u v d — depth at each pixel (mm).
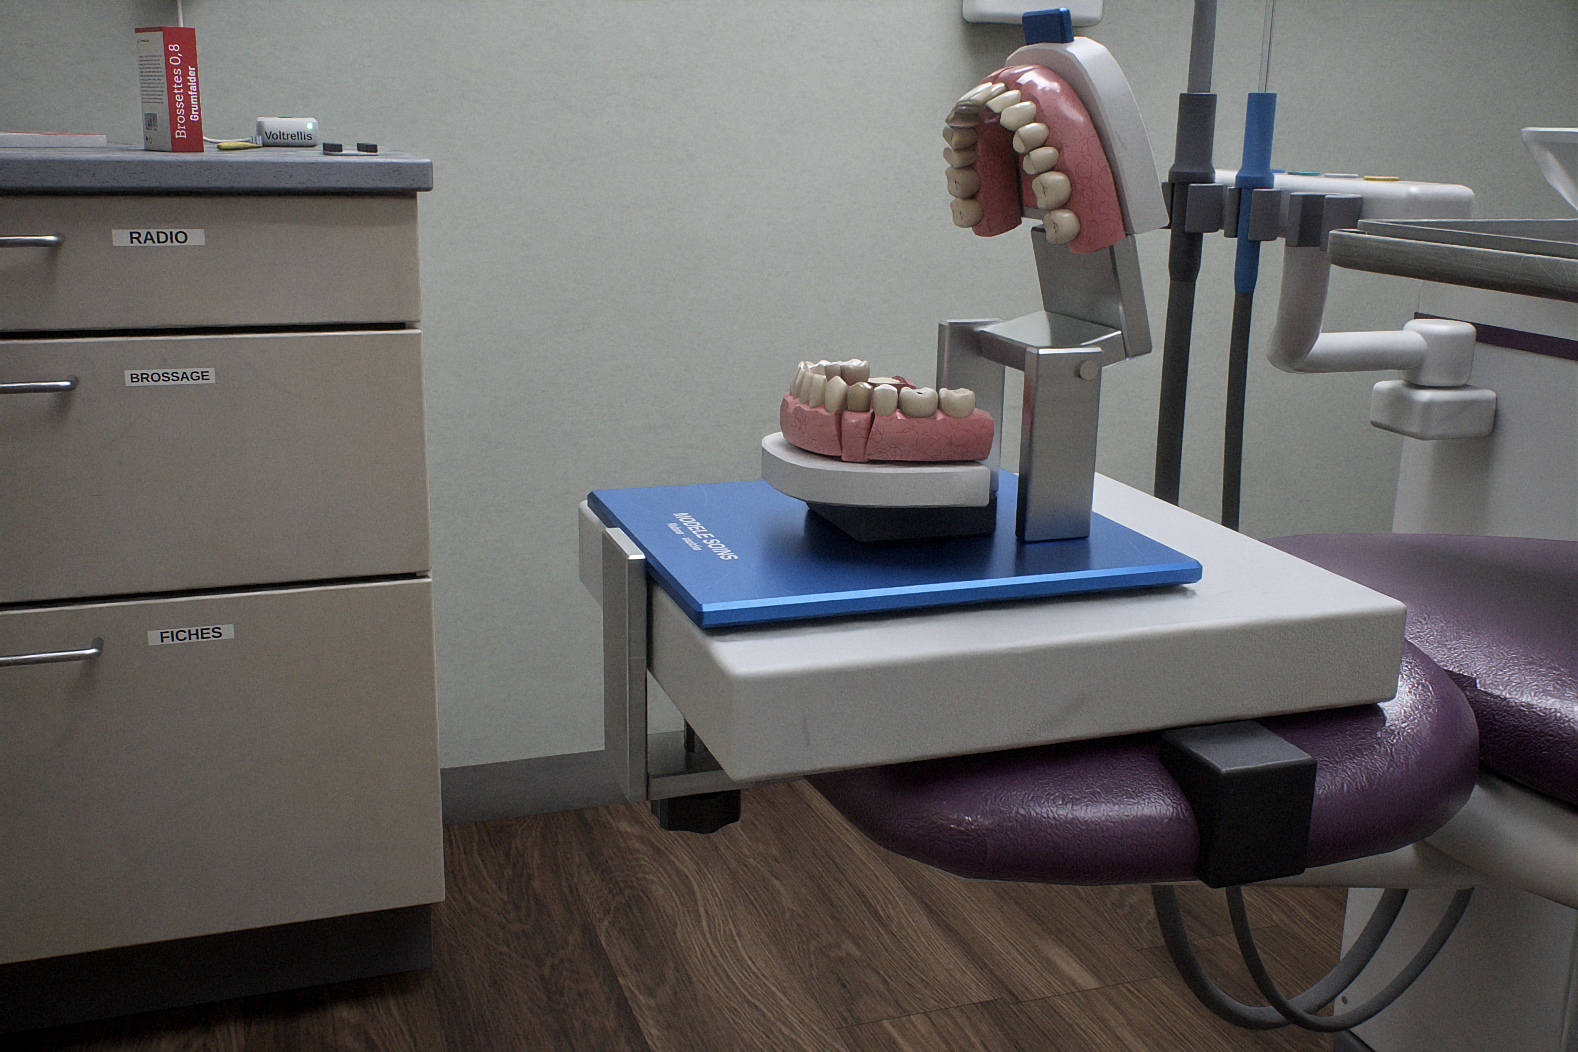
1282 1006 1258
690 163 1942
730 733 383
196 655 1477
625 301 1957
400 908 1682
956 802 408
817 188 2004
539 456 1969
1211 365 2267
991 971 1726
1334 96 2225
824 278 2037
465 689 2013
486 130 1851
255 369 1431
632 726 452
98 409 1395
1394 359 1260
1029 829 402
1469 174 2335
